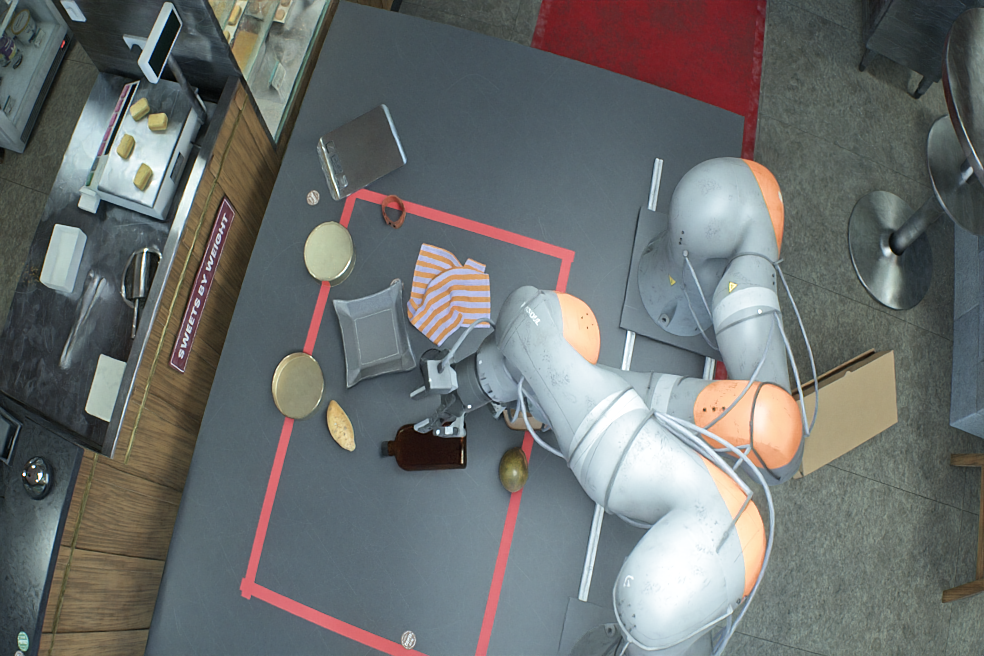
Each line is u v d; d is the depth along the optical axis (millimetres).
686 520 812
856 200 2730
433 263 1744
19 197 2770
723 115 1852
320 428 1644
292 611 1537
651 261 1638
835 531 2395
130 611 1692
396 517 1592
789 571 2364
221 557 1567
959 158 2089
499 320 1062
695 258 1392
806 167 2766
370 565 1565
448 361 1132
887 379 2367
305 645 1519
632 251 1751
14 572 1270
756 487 2442
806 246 2676
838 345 2573
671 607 762
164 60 1542
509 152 1822
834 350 2568
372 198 1792
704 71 2874
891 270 2612
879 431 2397
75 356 1684
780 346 1189
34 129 2861
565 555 1569
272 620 1532
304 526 1587
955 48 1764
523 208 1782
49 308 1718
